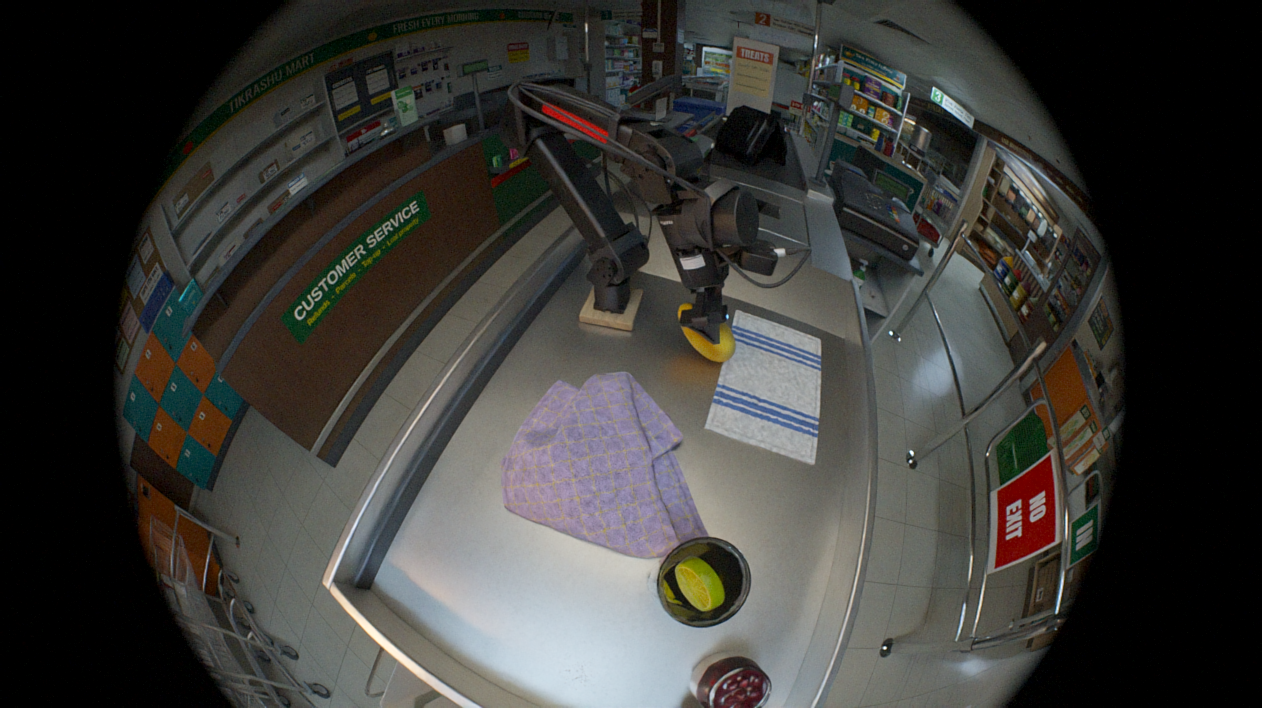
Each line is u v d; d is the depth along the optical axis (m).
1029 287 1.254
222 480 0.977
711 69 8.771
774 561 0.344
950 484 1.072
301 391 0.933
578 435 0.388
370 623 0.223
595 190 0.429
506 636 0.295
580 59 3.782
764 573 0.336
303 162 1.310
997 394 0.638
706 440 0.444
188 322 0.290
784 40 3.427
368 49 1.107
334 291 0.985
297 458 1.190
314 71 0.789
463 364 0.442
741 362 0.515
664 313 0.582
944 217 1.995
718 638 0.293
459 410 0.448
